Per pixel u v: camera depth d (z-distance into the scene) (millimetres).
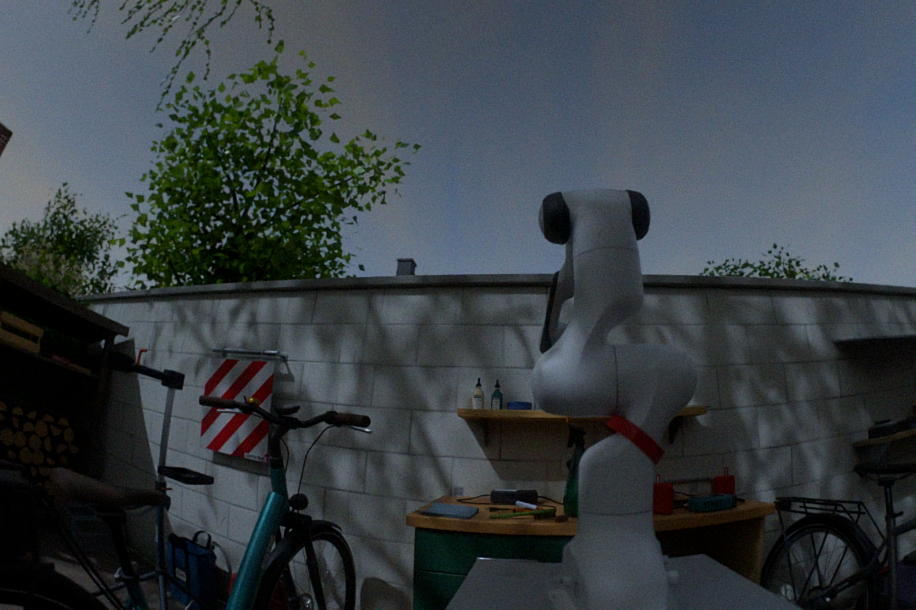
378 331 1776
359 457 1579
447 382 1653
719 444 1407
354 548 1436
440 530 982
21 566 170
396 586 1362
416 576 935
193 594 1063
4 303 1151
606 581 360
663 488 990
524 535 958
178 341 1923
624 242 540
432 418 1606
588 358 515
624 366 500
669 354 496
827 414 1349
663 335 1606
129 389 1861
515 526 950
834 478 1234
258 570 767
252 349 1831
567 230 659
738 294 1622
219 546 1471
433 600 905
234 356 1831
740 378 1488
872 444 1108
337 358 1754
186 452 1668
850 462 1238
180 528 1514
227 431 1618
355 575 1344
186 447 1679
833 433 1311
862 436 1264
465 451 1541
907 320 1394
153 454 1684
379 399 1661
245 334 1869
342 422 970
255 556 785
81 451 1748
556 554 919
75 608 246
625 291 522
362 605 1338
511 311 1732
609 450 472
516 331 1697
